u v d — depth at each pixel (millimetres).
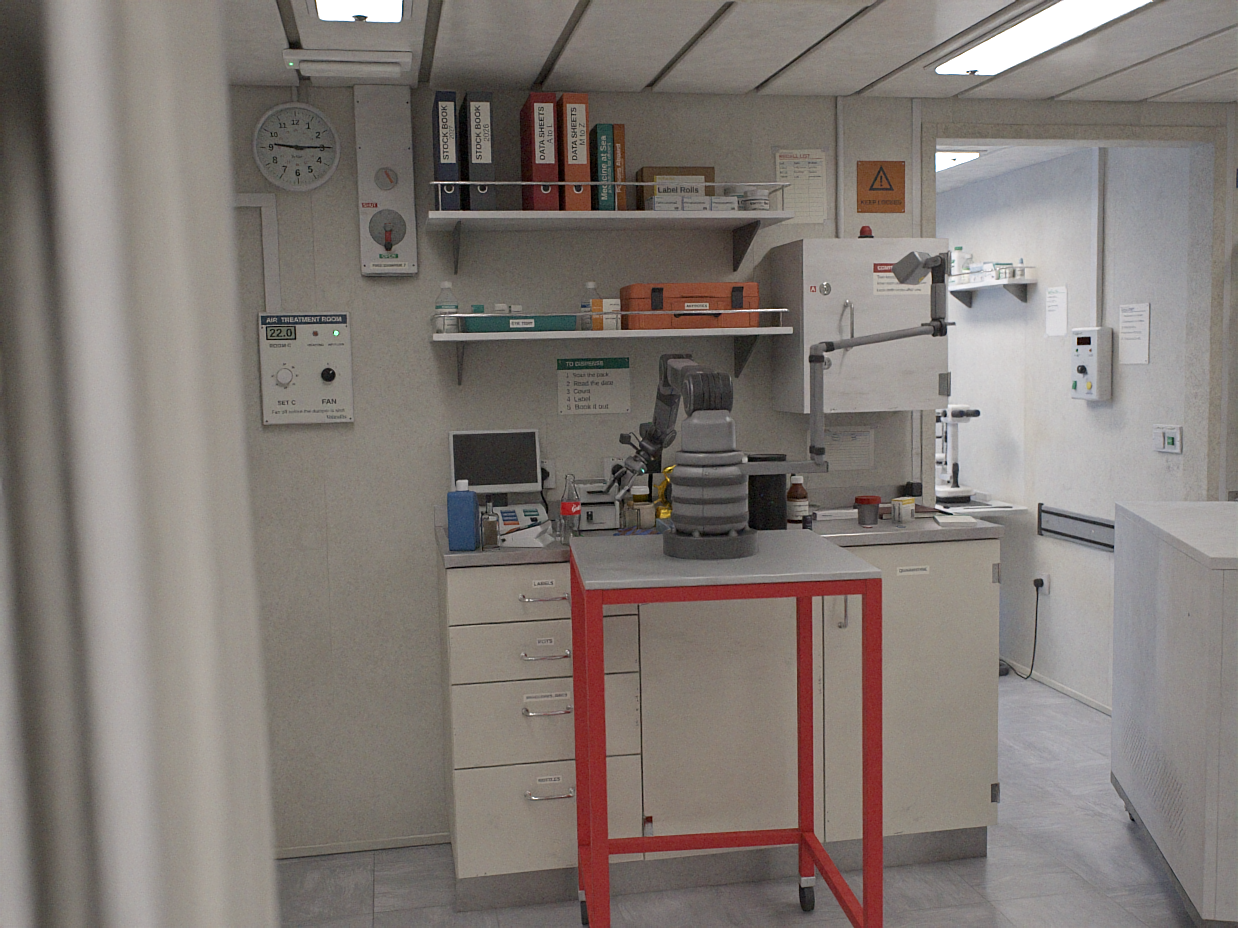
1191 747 2715
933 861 3282
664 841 2952
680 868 3148
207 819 584
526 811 2991
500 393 3407
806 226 3530
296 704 3377
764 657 3072
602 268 3429
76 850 541
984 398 5403
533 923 2978
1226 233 3781
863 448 3621
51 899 539
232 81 3156
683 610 3021
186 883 575
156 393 544
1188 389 3908
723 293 3300
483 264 3366
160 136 555
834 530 3142
